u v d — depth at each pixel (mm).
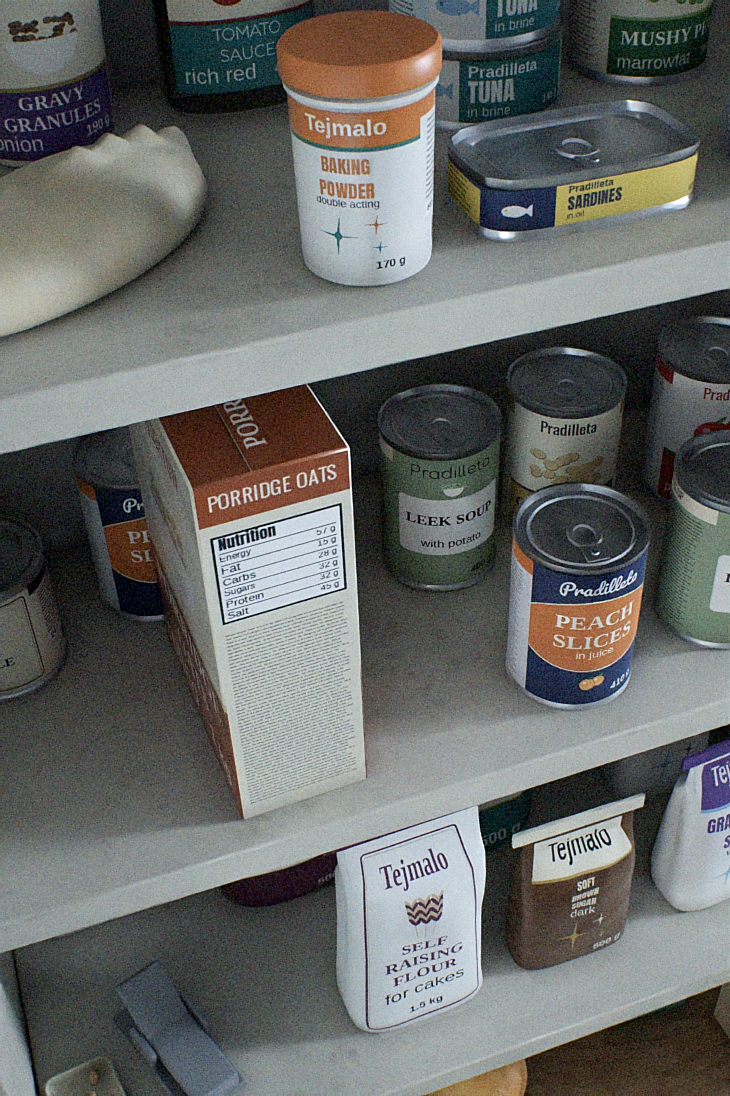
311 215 503
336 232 499
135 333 498
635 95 656
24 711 757
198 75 633
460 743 727
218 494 552
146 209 524
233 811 697
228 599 590
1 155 610
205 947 996
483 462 767
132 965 986
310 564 596
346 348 505
